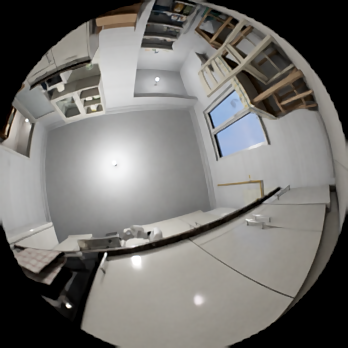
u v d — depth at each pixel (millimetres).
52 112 1299
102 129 2205
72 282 237
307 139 718
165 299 261
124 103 2219
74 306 119
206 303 215
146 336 100
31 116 960
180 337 98
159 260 530
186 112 2869
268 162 1362
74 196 1897
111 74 1323
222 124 2136
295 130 851
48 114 1271
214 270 373
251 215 815
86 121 2092
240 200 1996
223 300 207
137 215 2266
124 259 554
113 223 2099
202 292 270
